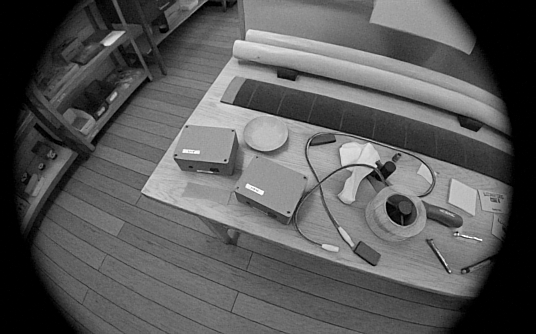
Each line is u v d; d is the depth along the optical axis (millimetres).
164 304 1128
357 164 456
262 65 738
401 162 543
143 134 1712
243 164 546
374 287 1158
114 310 1100
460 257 422
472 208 467
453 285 394
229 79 704
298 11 698
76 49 1418
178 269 1222
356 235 456
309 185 515
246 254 1263
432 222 464
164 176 531
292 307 1123
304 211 484
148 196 513
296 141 579
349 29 692
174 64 2158
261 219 476
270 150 540
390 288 1151
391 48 692
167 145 1654
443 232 452
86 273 1194
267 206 428
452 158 538
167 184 521
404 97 661
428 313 1068
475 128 585
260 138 580
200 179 526
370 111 616
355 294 1145
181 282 1188
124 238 1307
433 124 606
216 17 2644
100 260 1237
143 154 1617
